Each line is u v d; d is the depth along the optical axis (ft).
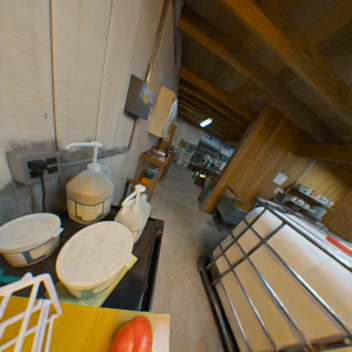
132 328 0.593
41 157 0.989
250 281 2.331
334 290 1.363
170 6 2.293
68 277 0.669
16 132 0.840
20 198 1.031
